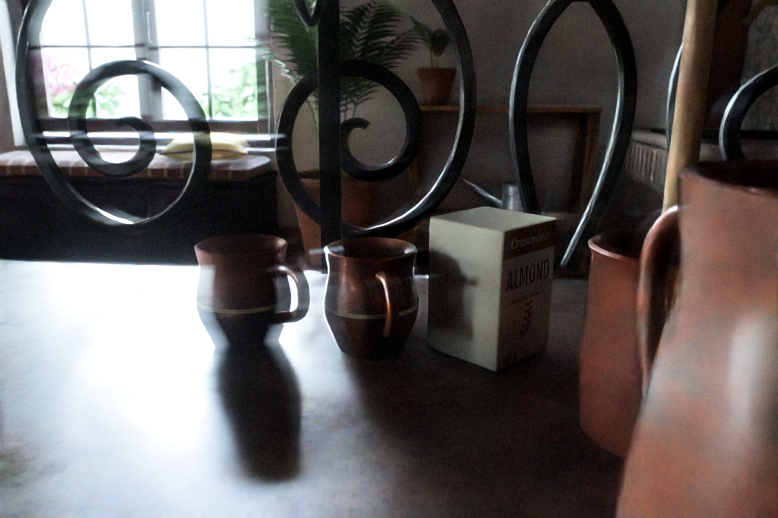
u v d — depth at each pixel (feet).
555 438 1.402
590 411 1.366
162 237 10.020
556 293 2.382
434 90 9.818
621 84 2.397
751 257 0.651
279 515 1.144
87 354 1.813
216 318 1.763
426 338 1.949
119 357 1.795
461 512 1.157
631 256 1.468
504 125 10.619
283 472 1.271
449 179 2.533
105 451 1.338
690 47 1.212
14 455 1.321
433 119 10.697
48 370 1.710
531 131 10.604
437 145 10.795
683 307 0.766
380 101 10.703
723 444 0.688
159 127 11.577
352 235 2.623
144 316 2.111
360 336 1.741
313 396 1.581
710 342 0.709
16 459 1.307
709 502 0.700
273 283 1.789
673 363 0.768
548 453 1.345
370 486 1.229
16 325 2.023
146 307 2.195
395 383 1.653
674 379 0.761
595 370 1.326
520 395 1.595
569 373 1.720
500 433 1.420
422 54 10.463
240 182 9.721
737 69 9.491
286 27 8.782
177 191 9.819
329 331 1.997
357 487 1.226
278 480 1.245
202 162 2.605
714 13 1.194
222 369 1.725
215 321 1.768
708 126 9.719
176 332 1.978
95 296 2.303
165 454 1.329
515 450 1.355
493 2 10.177
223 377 1.679
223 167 9.757
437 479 1.253
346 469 1.283
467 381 1.668
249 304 1.751
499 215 1.812
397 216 11.149
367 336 1.739
